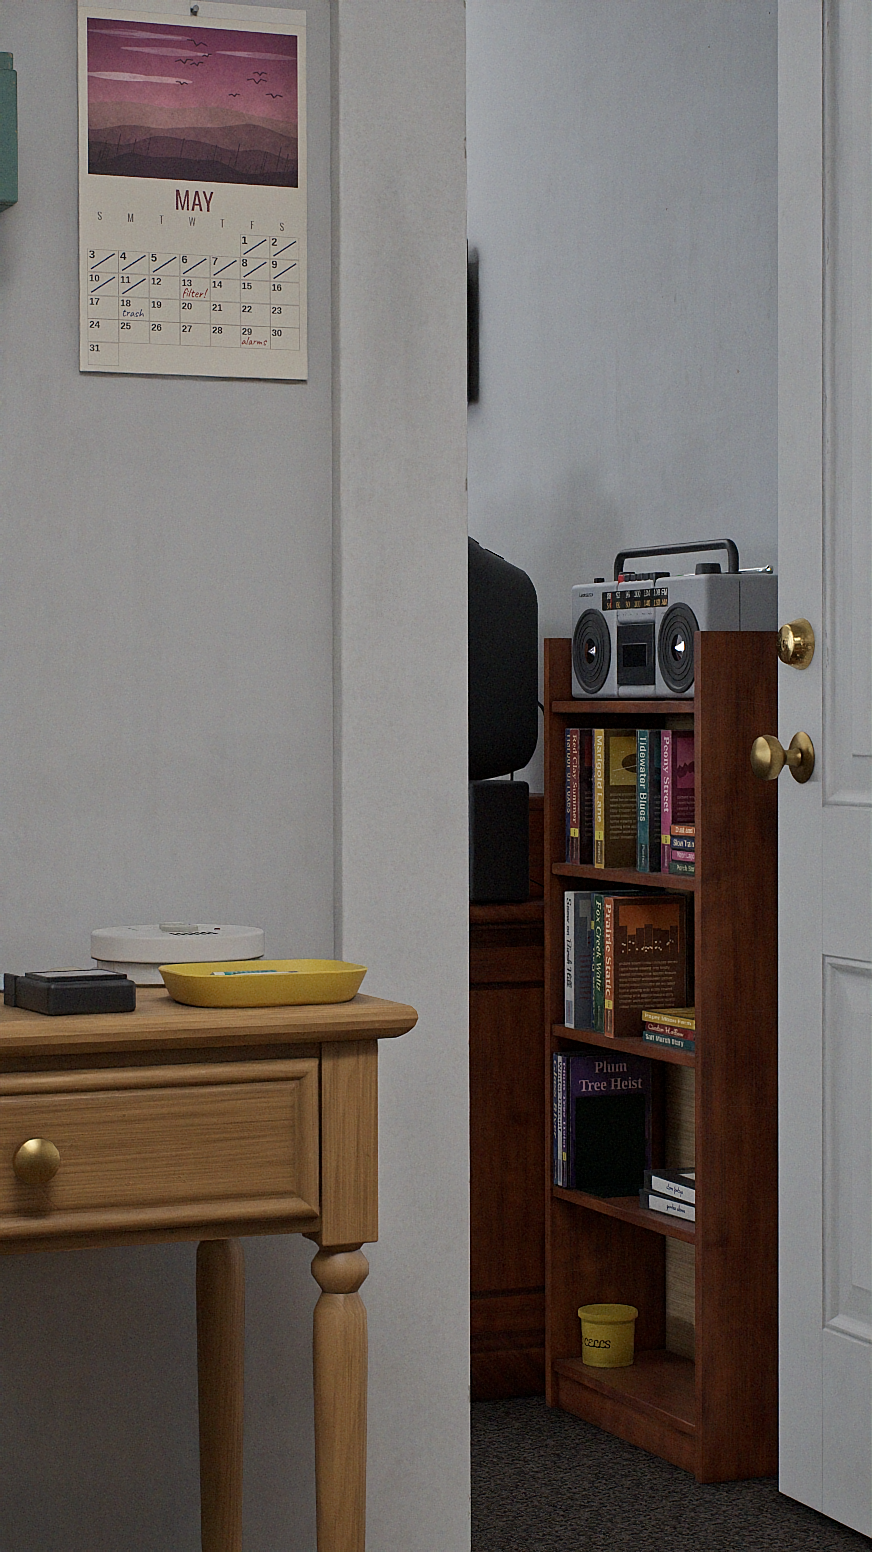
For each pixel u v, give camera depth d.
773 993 3.955
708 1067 3.920
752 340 4.204
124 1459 2.423
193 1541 2.447
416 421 2.478
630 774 4.193
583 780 4.277
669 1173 4.128
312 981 2.118
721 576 3.953
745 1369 3.950
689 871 3.999
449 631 2.493
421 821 2.487
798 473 3.765
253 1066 2.096
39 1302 2.393
